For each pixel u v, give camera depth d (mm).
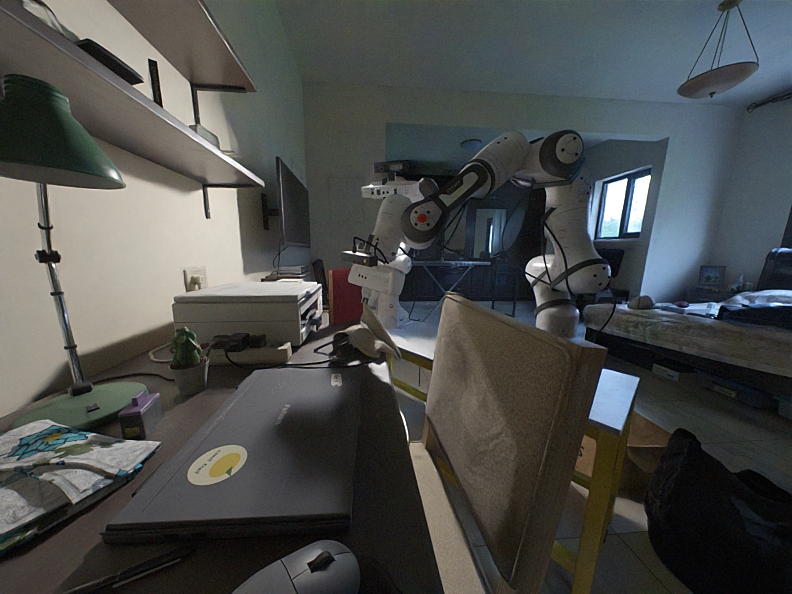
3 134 268
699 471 771
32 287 493
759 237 3146
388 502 291
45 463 300
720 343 1800
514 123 3062
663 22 2079
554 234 760
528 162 719
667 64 2538
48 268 442
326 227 3100
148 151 692
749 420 1657
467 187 649
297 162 2580
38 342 501
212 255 1091
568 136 635
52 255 443
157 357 684
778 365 1545
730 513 716
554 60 2495
